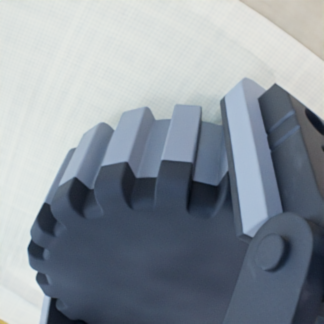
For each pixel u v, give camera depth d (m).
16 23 0.098
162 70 0.099
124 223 0.085
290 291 0.051
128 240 0.088
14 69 0.106
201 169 0.087
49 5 0.094
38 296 0.170
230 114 0.083
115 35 0.096
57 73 0.105
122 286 0.100
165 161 0.082
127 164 0.084
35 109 0.113
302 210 0.062
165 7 0.090
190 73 0.098
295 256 0.053
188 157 0.083
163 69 0.099
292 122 0.073
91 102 0.108
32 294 0.170
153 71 0.100
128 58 0.099
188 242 0.086
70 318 0.116
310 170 0.064
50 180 0.128
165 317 0.107
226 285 0.093
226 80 0.098
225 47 0.093
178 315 0.105
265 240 0.056
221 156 0.090
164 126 0.098
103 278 0.099
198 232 0.083
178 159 0.082
